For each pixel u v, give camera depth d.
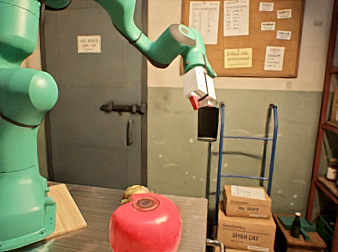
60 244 0.511
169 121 1.828
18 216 0.502
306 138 1.663
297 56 1.570
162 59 0.808
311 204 1.697
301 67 1.594
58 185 0.792
